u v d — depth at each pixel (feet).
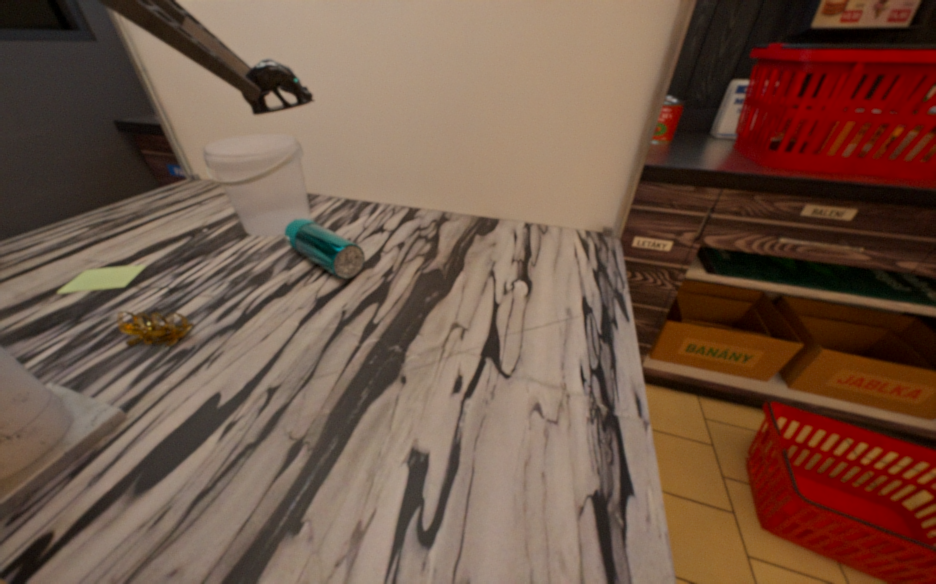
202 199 3.150
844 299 2.983
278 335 1.684
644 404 1.366
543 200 2.618
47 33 3.743
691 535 3.001
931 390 3.349
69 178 4.089
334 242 2.004
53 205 4.000
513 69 2.197
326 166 3.052
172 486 1.109
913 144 2.352
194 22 0.998
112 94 4.331
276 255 2.320
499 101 2.326
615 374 1.490
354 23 2.332
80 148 4.135
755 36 3.273
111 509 1.054
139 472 1.145
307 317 1.795
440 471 1.150
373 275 2.123
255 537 0.995
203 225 2.700
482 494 1.091
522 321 1.774
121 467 1.158
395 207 3.007
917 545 2.308
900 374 3.358
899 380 3.393
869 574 2.767
